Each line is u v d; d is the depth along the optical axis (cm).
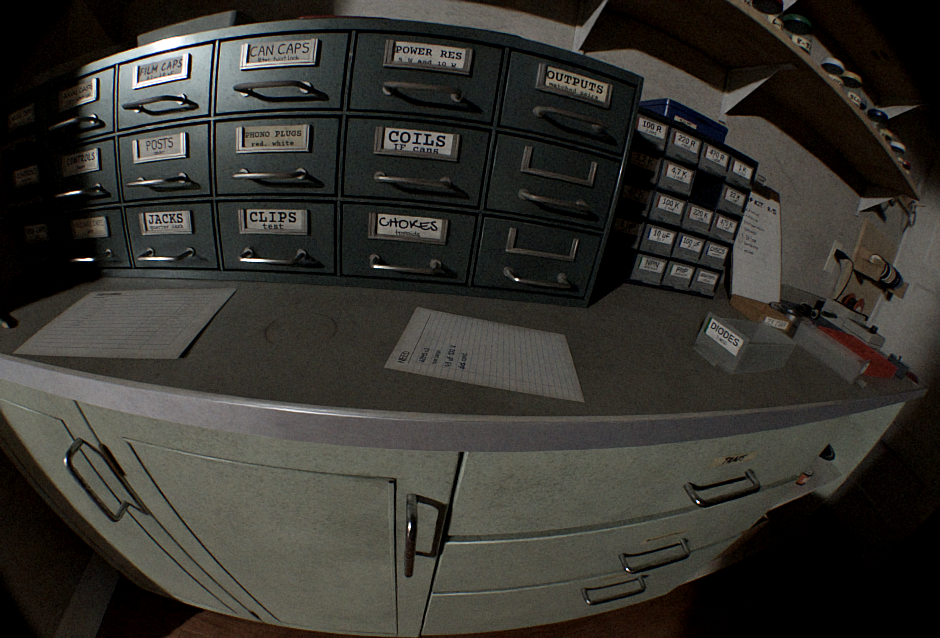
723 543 53.1
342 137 27.8
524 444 22.4
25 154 18.8
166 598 57.0
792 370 34.2
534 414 21.8
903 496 62.8
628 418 22.7
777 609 67.3
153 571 41.3
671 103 39.5
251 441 23.0
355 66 24.4
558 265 36.7
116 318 23.0
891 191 50.2
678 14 35.4
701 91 50.3
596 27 44.4
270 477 25.4
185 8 33.0
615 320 38.2
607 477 29.6
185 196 29.0
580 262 36.7
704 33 37.8
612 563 44.2
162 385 17.8
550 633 71.6
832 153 55.4
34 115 16.7
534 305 38.2
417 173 30.4
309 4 38.5
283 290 32.9
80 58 18.1
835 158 56.1
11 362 14.5
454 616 51.4
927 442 57.4
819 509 104.6
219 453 23.6
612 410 23.1
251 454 23.8
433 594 43.3
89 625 36.9
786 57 31.3
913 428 65.9
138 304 25.9
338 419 19.8
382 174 29.9
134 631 44.7
